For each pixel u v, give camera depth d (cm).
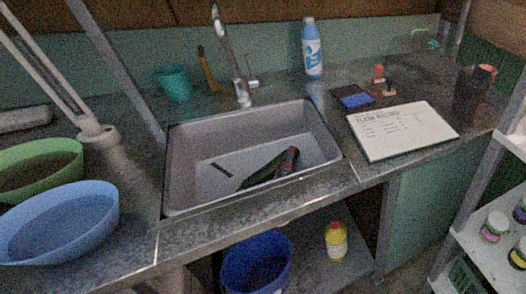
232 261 91.2
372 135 71.9
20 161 50.5
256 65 91.2
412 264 131.3
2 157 48.7
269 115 80.2
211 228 47.7
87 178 52.6
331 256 106.7
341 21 98.6
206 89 81.8
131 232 45.5
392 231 95.2
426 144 71.6
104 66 70.1
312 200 54.9
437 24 125.4
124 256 42.4
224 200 52.3
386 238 96.5
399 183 77.8
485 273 73.1
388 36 114.1
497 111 92.5
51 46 62.9
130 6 70.4
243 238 49.7
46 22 64.2
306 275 105.1
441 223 121.6
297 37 93.2
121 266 41.3
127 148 59.8
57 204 44.6
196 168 74.7
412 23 117.0
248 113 76.2
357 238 119.8
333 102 84.6
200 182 71.3
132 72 74.1
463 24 110.2
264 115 79.3
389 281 123.7
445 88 101.5
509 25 96.7
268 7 88.1
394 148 68.8
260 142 84.2
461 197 115.1
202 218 49.0
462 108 86.4
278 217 51.7
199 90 81.0
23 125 59.8
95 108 69.0
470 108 85.1
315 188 57.4
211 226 48.0
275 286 89.5
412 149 69.4
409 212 93.4
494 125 85.3
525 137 55.3
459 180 101.6
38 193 46.2
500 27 100.1
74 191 45.7
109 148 59.2
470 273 93.0
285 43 92.2
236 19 85.2
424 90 98.2
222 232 47.4
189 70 81.3
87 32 52.9
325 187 57.9
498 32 101.5
